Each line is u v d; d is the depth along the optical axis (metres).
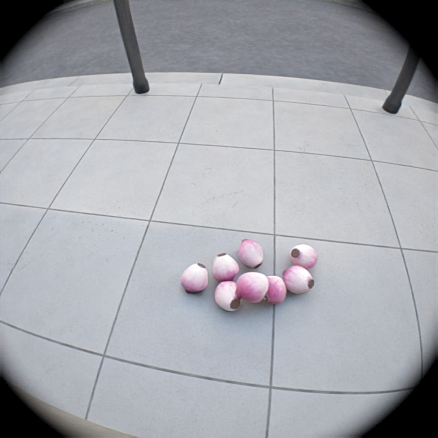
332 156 0.889
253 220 0.729
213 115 1.073
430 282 0.584
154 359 0.517
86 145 0.985
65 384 0.481
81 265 0.659
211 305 0.585
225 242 0.687
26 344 0.529
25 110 1.235
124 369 0.504
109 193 0.815
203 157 0.906
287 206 0.756
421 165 0.856
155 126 1.039
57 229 0.734
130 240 0.702
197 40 2.045
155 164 0.893
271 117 1.051
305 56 1.767
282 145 0.933
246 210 0.752
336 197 0.771
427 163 0.863
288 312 0.568
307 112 1.072
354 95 1.179
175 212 0.757
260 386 0.478
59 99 1.270
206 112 1.090
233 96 1.171
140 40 2.147
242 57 1.753
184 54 1.833
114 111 1.137
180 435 0.427
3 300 0.596
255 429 0.430
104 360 0.515
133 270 0.646
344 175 0.829
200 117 1.067
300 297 0.588
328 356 0.504
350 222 0.712
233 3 3.134
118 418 0.444
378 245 0.662
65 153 0.962
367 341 0.515
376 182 0.806
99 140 1.000
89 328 0.557
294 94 1.174
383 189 0.786
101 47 2.117
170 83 1.286
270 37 2.061
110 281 0.629
